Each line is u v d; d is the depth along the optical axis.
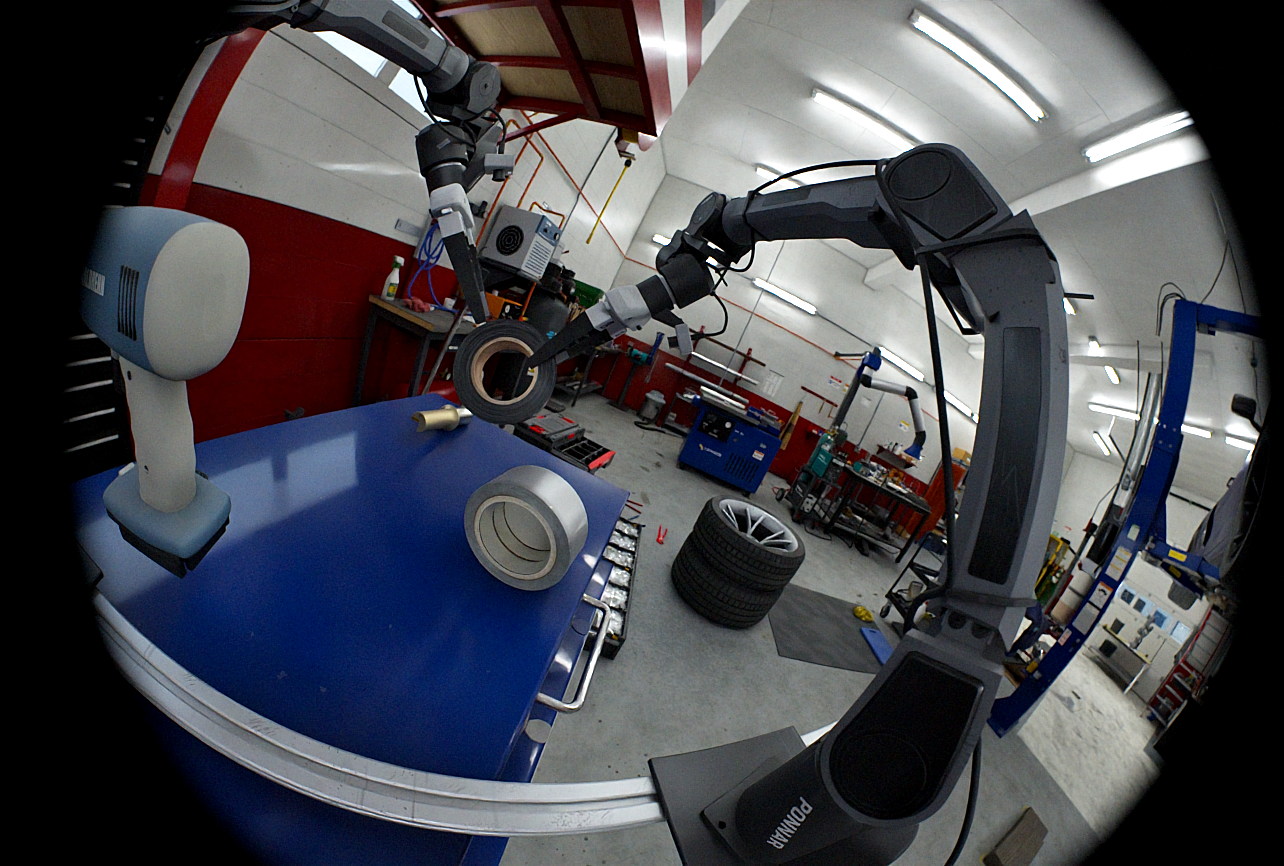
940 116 1.596
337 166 0.823
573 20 0.770
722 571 1.652
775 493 4.769
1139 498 0.823
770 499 4.411
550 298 2.859
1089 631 0.866
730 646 1.533
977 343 4.988
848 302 5.341
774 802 0.107
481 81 0.220
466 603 0.242
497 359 3.205
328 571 0.179
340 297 1.230
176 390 0.057
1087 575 1.080
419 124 1.089
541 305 2.799
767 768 0.158
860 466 3.884
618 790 0.127
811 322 5.467
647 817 0.114
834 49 1.537
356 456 0.319
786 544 1.879
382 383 1.788
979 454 0.106
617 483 2.897
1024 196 1.671
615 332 0.446
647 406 5.515
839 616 2.154
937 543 2.336
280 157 0.534
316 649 0.122
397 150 1.078
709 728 1.011
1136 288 1.165
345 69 0.525
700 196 5.195
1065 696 1.367
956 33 0.791
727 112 2.990
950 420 5.540
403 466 0.359
